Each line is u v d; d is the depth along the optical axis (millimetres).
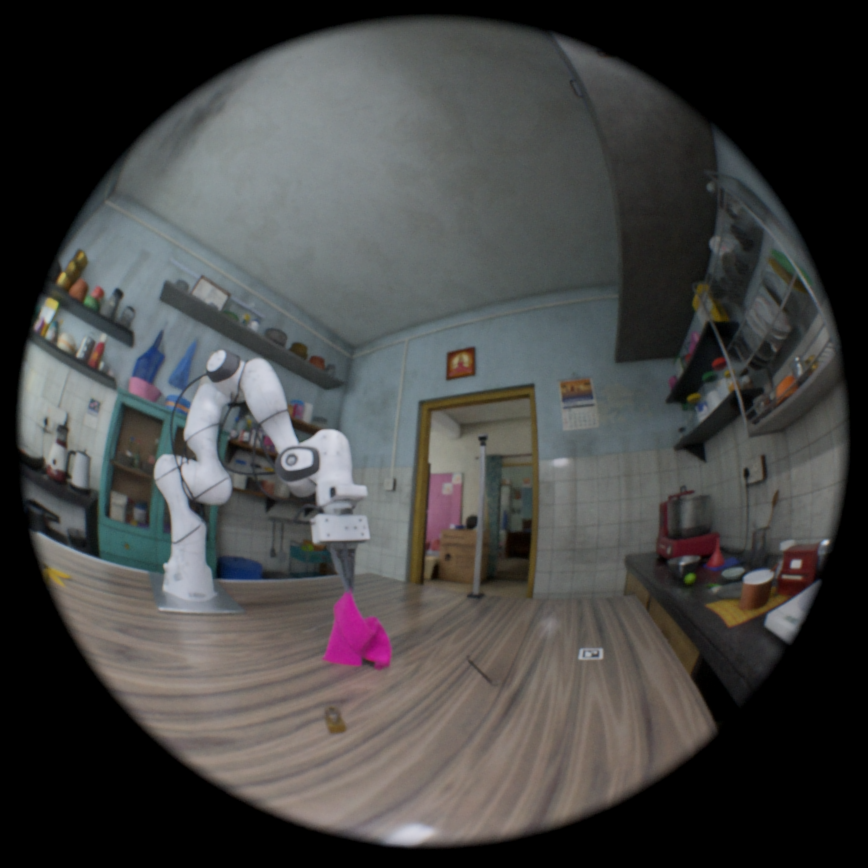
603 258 1553
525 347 2057
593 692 254
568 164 893
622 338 1371
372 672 388
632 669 279
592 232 1357
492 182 1162
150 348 1075
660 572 736
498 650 512
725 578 383
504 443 5085
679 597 432
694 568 549
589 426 1651
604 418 1613
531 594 1558
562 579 1441
